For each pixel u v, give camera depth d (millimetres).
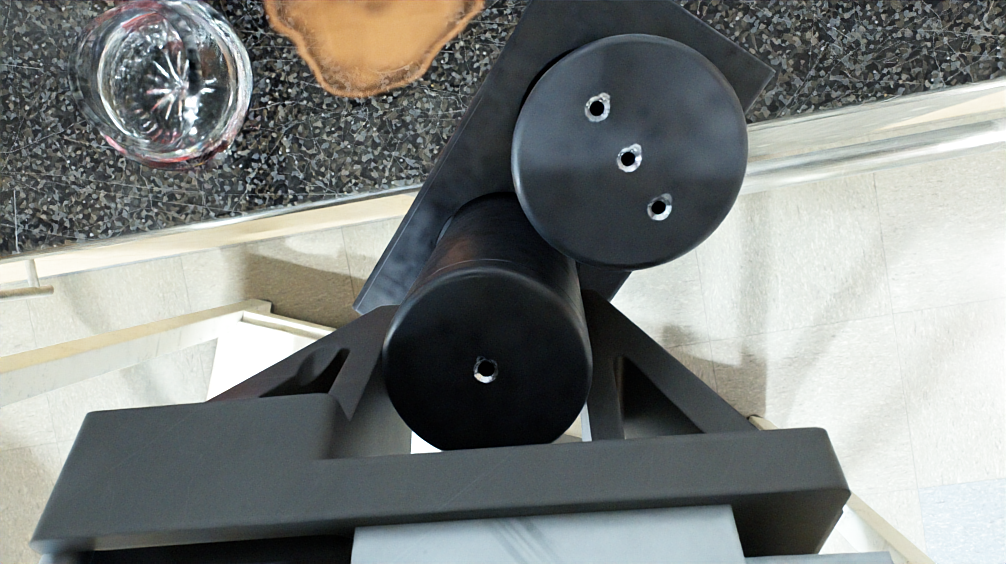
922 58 308
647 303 1227
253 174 334
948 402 1201
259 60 330
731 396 1228
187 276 1288
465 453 78
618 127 93
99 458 82
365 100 328
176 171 337
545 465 76
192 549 84
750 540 81
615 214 97
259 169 334
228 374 1139
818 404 1217
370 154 329
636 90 92
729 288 1214
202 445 82
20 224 345
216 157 335
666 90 92
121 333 854
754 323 1215
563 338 102
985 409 1197
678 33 147
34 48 338
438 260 114
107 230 342
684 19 146
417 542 74
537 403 106
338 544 83
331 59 327
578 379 104
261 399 86
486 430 107
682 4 313
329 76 328
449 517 75
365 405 99
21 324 1319
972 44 306
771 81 313
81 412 1323
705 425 105
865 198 1186
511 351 103
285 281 1274
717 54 148
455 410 107
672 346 1229
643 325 1230
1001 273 1178
